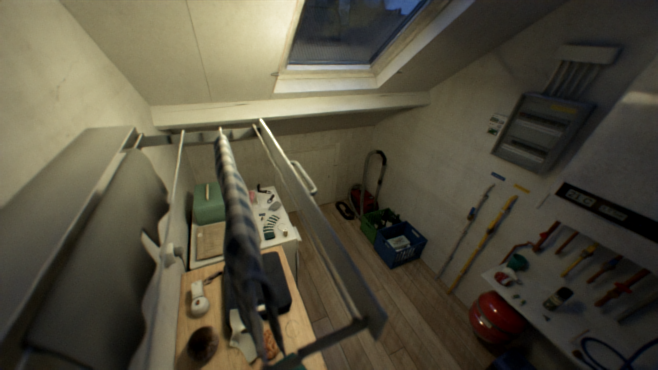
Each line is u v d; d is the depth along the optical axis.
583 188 0.949
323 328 1.755
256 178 2.388
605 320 1.188
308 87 1.412
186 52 0.872
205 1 0.686
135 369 0.588
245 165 2.258
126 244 0.386
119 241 0.370
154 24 0.726
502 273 1.399
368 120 2.364
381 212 2.642
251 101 1.374
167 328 0.830
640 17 0.926
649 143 0.784
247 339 0.875
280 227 1.438
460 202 1.810
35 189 0.379
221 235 1.322
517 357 1.504
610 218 0.897
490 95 1.467
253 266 0.294
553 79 1.186
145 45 0.799
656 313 1.034
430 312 1.897
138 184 0.488
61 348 0.235
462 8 0.989
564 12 1.108
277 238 1.362
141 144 0.652
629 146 0.823
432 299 1.991
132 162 0.509
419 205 2.225
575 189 0.970
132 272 0.391
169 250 0.913
